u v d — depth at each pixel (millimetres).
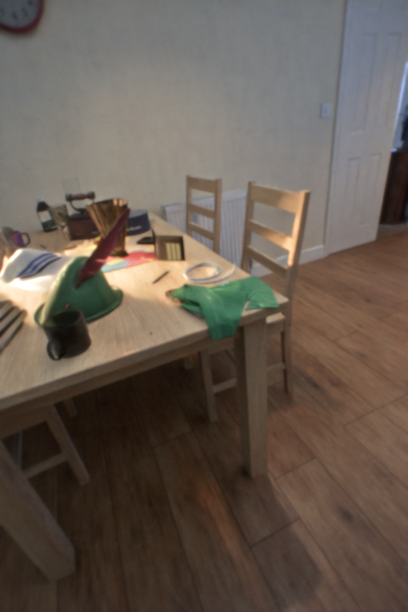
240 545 950
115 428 1402
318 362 1617
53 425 1013
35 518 784
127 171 1888
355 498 1027
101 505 1108
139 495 1123
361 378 1484
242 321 719
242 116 2015
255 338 817
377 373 1500
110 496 1132
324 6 1925
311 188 2463
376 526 950
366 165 2579
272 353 1725
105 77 1650
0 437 953
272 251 2579
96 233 1457
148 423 1404
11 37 1449
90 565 952
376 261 2603
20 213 1763
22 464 1296
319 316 1989
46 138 1663
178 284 905
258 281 851
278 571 884
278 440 1249
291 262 1130
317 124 2247
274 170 2270
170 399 1516
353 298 2131
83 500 1132
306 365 1608
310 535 951
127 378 1690
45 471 1254
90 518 1073
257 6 1784
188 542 974
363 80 2243
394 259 2594
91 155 1778
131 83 1706
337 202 2626
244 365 857
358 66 2186
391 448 1162
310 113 2190
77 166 1774
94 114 1701
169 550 962
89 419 1467
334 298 2161
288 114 2130
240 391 952
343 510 1000
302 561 897
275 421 1330
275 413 1366
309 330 1871
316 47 2012
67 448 1077
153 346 652
